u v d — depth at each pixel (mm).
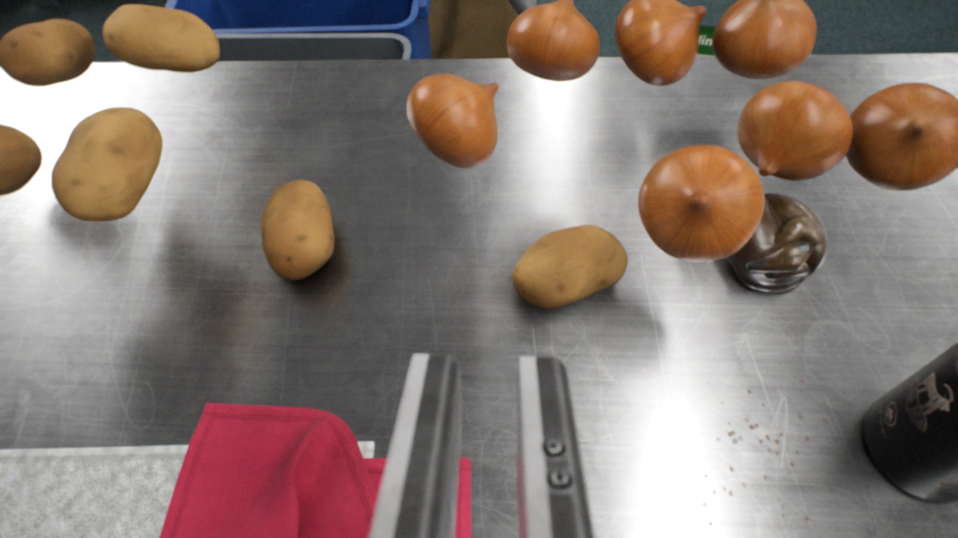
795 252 473
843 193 565
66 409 502
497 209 581
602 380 485
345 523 427
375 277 550
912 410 390
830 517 423
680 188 373
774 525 422
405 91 675
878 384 469
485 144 439
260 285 553
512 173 603
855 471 437
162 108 686
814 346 489
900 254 527
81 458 475
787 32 459
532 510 84
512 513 438
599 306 520
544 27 469
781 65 470
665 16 472
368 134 644
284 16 1377
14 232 605
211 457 468
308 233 519
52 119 688
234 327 532
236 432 479
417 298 536
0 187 470
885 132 420
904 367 475
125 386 510
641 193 399
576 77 503
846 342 489
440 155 449
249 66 714
